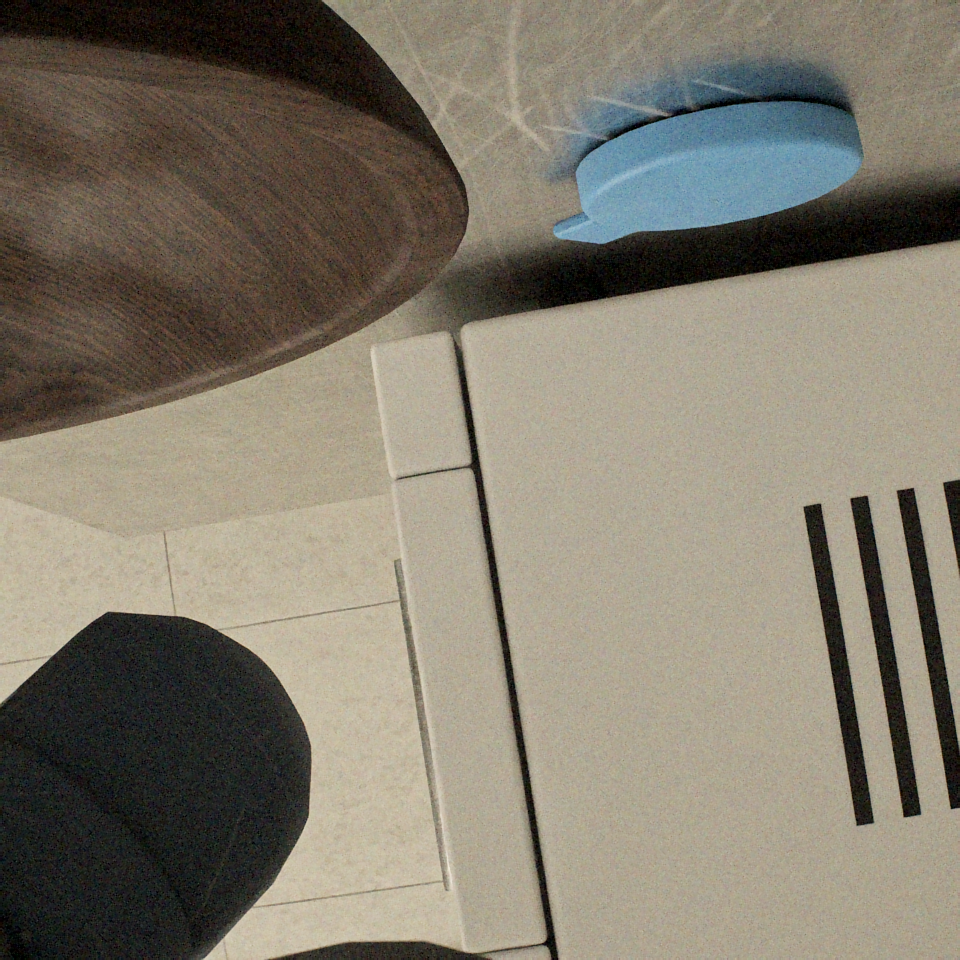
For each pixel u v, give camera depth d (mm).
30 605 2070
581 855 629
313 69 244
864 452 634
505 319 653
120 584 2062
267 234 367
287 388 783
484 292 671
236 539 2054
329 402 827
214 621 2046
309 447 933
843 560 631
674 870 625
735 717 629
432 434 650
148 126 359
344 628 2031
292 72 239
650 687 633
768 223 634
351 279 355
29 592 2072
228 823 98
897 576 628
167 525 1124
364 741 2015
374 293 353
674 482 640
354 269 352
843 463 635
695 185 527
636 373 645
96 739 96
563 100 478
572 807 631
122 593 2061
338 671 2026
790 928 619
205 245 381
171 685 99
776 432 638
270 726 102
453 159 513
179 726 98
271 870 102
